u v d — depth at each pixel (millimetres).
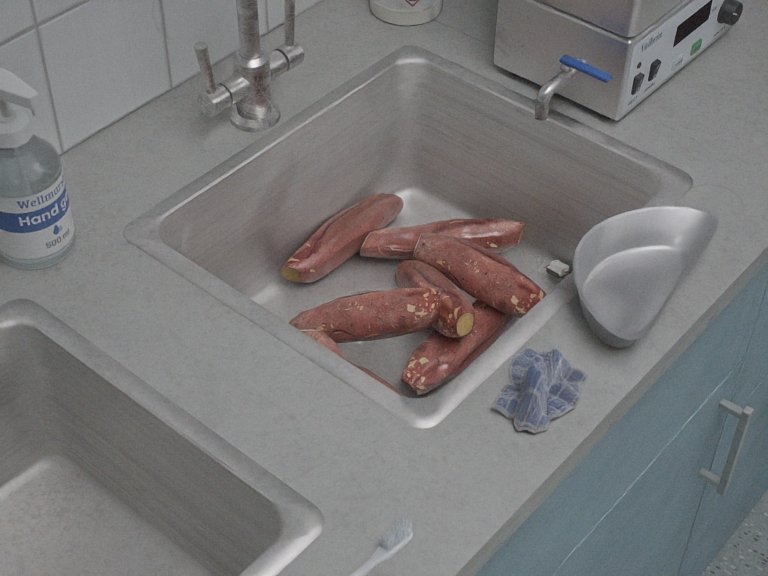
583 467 1127
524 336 1098
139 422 1058
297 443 1012
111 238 1189
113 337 1095
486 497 975
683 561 1720
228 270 1335
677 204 1234
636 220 1168
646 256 1177
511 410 1029
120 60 1283
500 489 981
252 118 1309
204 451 1003
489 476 990
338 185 1426
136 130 1312
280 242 1387
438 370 1287
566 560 1233
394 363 1334
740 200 1240
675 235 1179
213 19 1364
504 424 1028
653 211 1168
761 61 1418
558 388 1042
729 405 1433
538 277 1433
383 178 1497
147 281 1147
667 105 1355
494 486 983
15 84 1041
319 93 1364
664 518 1495
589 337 1101
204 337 1096
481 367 1071
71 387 1119
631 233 1173
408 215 1509
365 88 1377
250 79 1276
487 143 1412
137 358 1077
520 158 1390
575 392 1044
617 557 1398
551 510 1112
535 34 1324
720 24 1412
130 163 1272
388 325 1270
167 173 1261
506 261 1331
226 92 1261
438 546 942
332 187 1418
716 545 1868
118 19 1254
